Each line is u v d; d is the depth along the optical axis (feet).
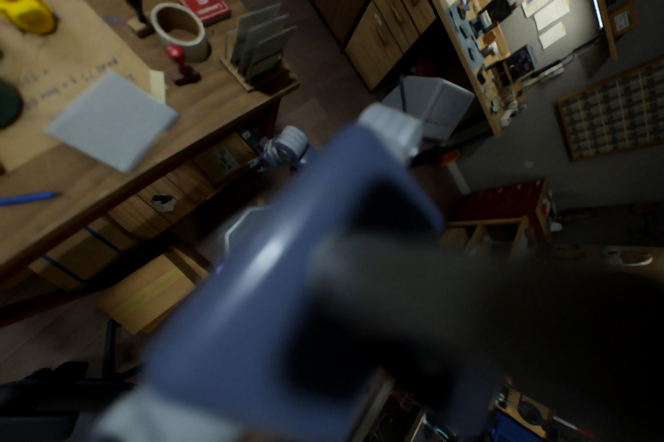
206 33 1.367
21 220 0.922
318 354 0.458
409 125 0.810
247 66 1.440
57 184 0.992
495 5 3.741
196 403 0.345
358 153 0.542
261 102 1.543
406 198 0.627
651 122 3.522
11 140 0.908
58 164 0.995
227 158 2.911
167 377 0.327
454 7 3.503
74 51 1.030
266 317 0.406
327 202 0.487
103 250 2.196
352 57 5.140
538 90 4.461
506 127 5.416
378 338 0.547
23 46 0.928
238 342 0.378
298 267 0.444
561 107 4.265
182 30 1.295
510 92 4.604
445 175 7.427
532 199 5.329
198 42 1.213
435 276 0.189
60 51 1.001
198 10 1.300
